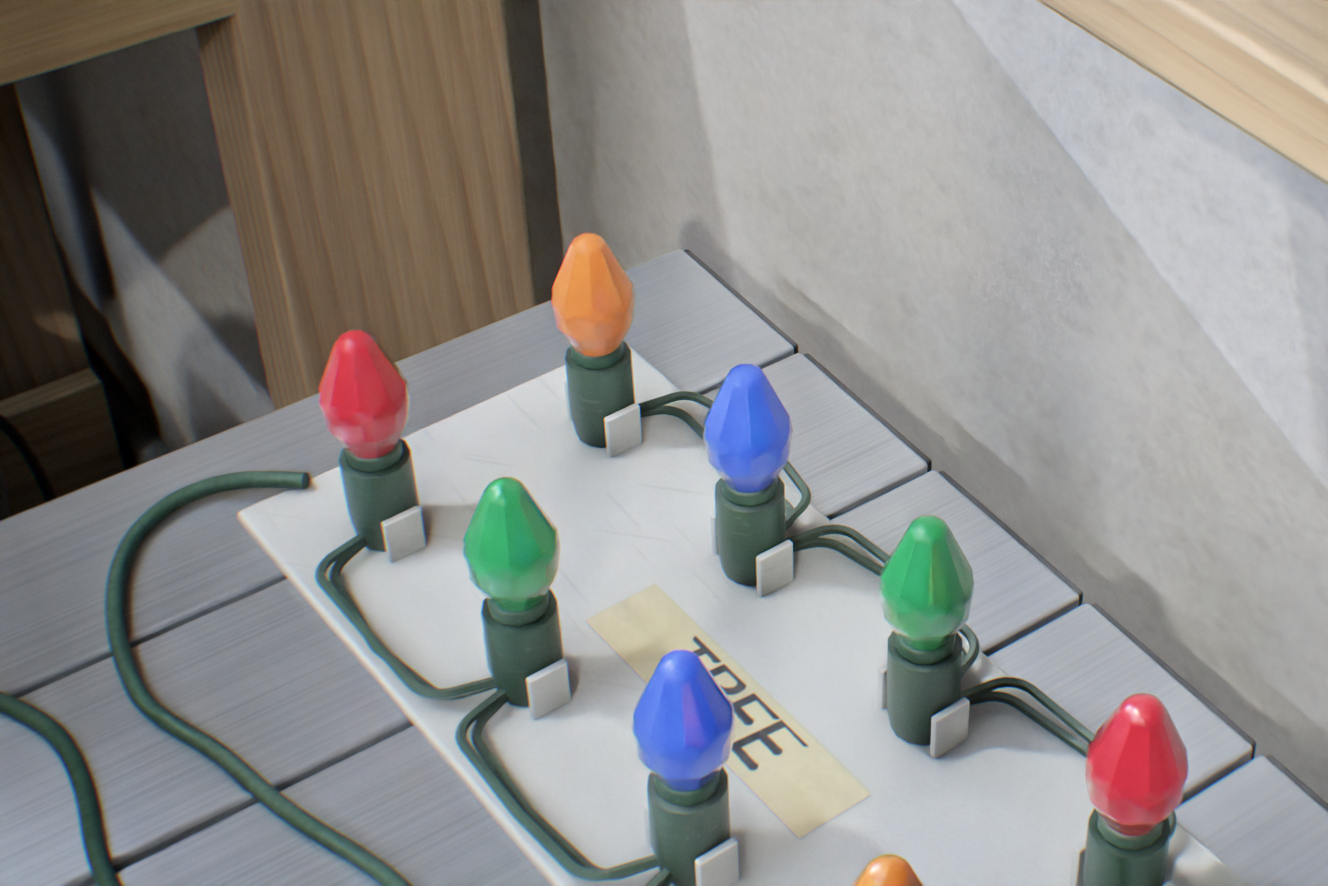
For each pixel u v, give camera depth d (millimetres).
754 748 508
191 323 1327
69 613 541
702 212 721
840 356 682
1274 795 507
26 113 1474
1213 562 563
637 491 576
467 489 574
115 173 1339
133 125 1262
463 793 501
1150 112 515
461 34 705
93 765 504
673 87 705
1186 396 545
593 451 587
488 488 483
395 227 727
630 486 577
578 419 583
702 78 687
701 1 669
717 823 467
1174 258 528
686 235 737
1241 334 519
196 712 517
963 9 560
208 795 498
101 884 474
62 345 1444
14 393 1440
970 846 488
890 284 641
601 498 573
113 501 572
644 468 583
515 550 484
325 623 541
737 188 695
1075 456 596
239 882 480
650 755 449
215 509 571
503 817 491
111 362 1554
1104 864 459
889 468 592
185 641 535
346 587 545
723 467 524
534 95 794
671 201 737
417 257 740
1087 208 549
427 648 530
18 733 511
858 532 556
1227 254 512
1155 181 523
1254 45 341
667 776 451
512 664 506
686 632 536
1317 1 352
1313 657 544
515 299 776
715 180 705
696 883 472
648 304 644
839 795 498
